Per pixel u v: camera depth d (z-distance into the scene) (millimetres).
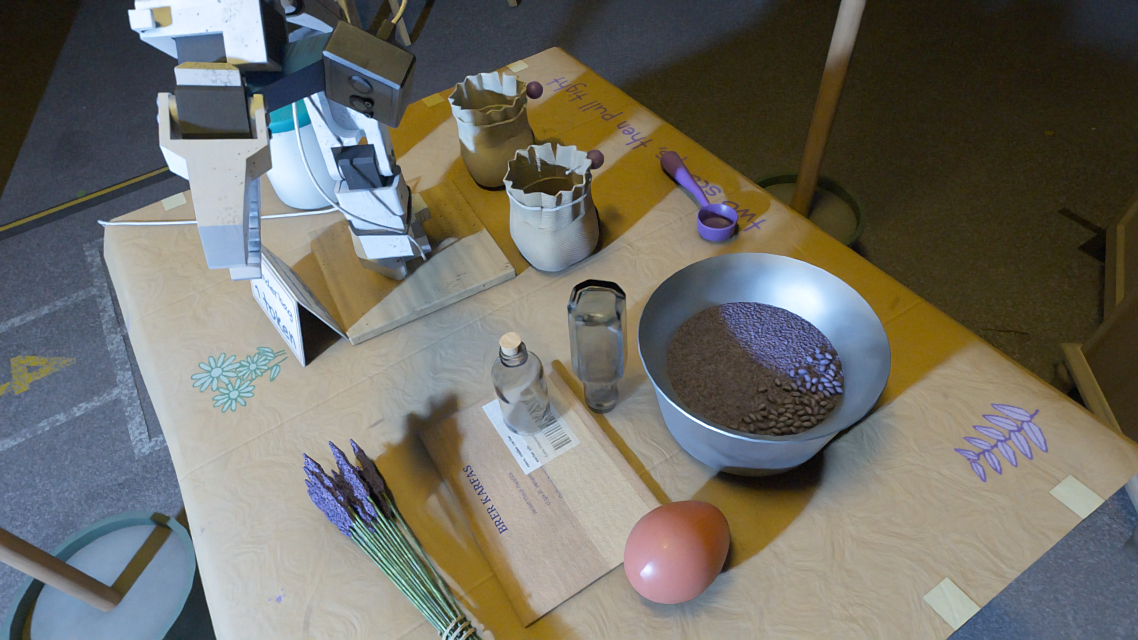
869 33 2272
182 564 1045
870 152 1865
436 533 484
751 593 440
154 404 621
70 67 2570
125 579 1038
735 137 1962
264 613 458
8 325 1692
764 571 448
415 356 592
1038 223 1637
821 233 651
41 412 1508
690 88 2149
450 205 705
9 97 2453
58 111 2364
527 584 451
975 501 468
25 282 1795
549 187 654
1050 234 1610
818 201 1467
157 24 314
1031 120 1896
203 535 500
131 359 1588
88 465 1407
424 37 2517
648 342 476
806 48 2245
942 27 2256
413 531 487
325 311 623
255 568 479
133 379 1545
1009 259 1570
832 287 493
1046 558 1134
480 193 734
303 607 458
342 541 486
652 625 432
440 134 814
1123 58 2049
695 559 403
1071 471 477
